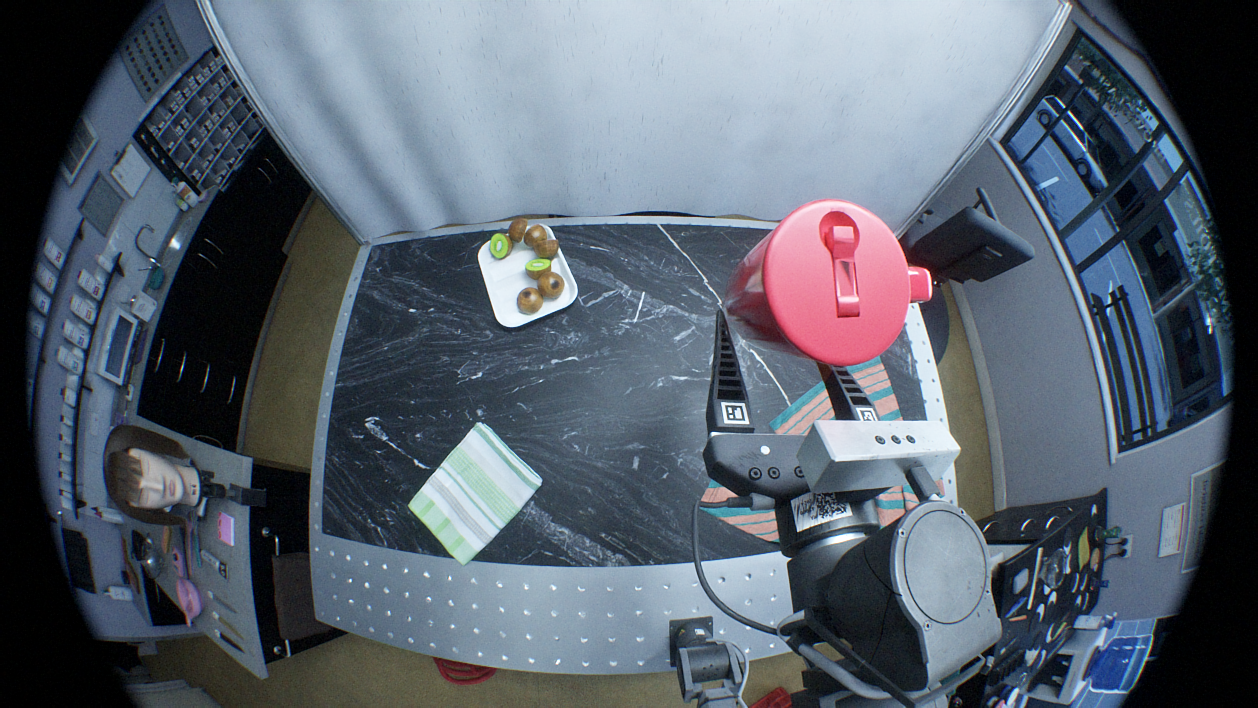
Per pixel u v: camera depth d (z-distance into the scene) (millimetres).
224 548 479
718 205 820
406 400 675
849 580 120
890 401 702
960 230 912
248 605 445
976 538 95
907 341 758
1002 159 1219
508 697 1110
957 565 90
